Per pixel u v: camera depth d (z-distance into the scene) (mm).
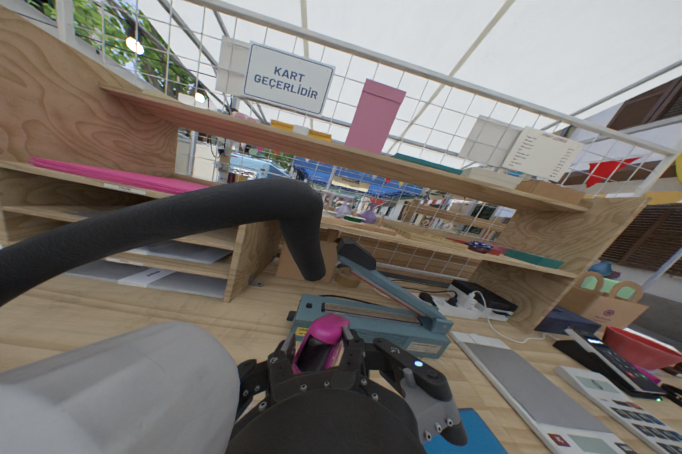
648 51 703
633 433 251
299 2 757
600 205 420
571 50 743
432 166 406
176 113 368
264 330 292
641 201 367
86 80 301
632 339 435
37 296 263
